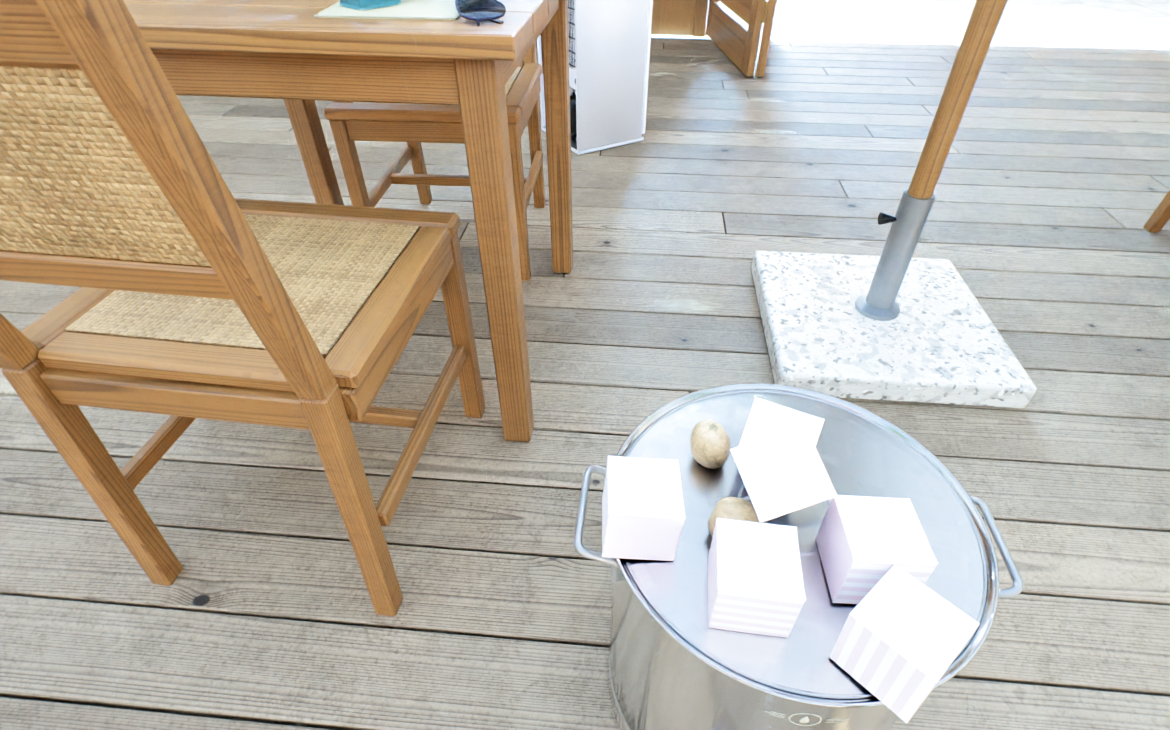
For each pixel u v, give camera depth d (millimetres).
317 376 669
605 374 1386
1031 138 2484
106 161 488
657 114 2691
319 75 807
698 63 3301
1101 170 2246
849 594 529
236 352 737
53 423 779
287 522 1085
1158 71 3205
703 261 1757
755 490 528
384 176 1718
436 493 1134
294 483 1151
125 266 576
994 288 1655
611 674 811
